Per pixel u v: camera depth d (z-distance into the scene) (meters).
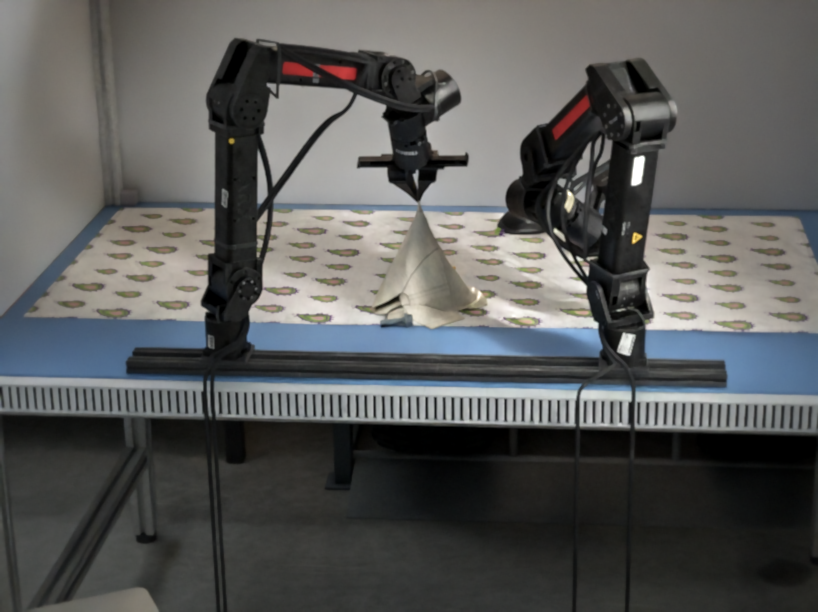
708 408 2.401
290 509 3.710
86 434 4.105
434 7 3.182
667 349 2.575
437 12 3.184
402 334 2.654
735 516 3.617
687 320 2.689
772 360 2.527
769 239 3.074
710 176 3.238
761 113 3.187
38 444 4.054
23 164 2.856
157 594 3.369
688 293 2.808
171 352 2.543
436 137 3.266
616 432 4.064
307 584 3.397
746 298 2.780
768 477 3.709
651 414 2.411
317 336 2.652
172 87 3.285
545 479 3.734
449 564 3.465
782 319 2.686
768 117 3.188
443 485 3.733
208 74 3.269
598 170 2.564
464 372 2.464
